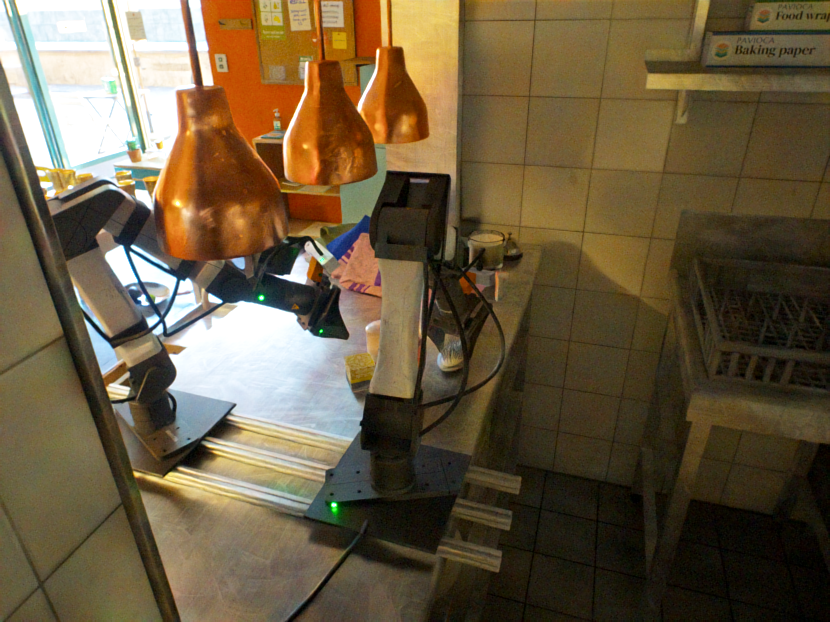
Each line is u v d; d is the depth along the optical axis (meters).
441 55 1.621
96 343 3.256
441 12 1.572
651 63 1.498
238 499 0.886
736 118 1.572
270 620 0.714
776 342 1.405
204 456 0.976
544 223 1.866
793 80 1.247
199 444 0.977
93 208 0.787
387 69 1.329
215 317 1.783
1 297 0.447
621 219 1.786
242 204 0.740
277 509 0.865
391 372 0.804
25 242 0.461
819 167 1.565
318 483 0.916
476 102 1.761
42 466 0.503
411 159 1.785
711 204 1.689
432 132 1.727
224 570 0.778
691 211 1.690
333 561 0.788
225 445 0.974
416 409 0.791
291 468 0.925
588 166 1.745
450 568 1.083
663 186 1.706
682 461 1.330
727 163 1.628
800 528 2.040
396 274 0.786
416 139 1.369
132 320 0.895
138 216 0.834
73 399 0.525
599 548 1.981
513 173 1.824
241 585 0.758
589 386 2.085
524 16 1.617
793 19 1.309
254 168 0.762
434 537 0.787
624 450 2.163
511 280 1.567
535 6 1.598
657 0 1.507
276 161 4.431
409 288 0.786
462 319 1.133
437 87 1.664
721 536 2.016
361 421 0.834
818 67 1.331
